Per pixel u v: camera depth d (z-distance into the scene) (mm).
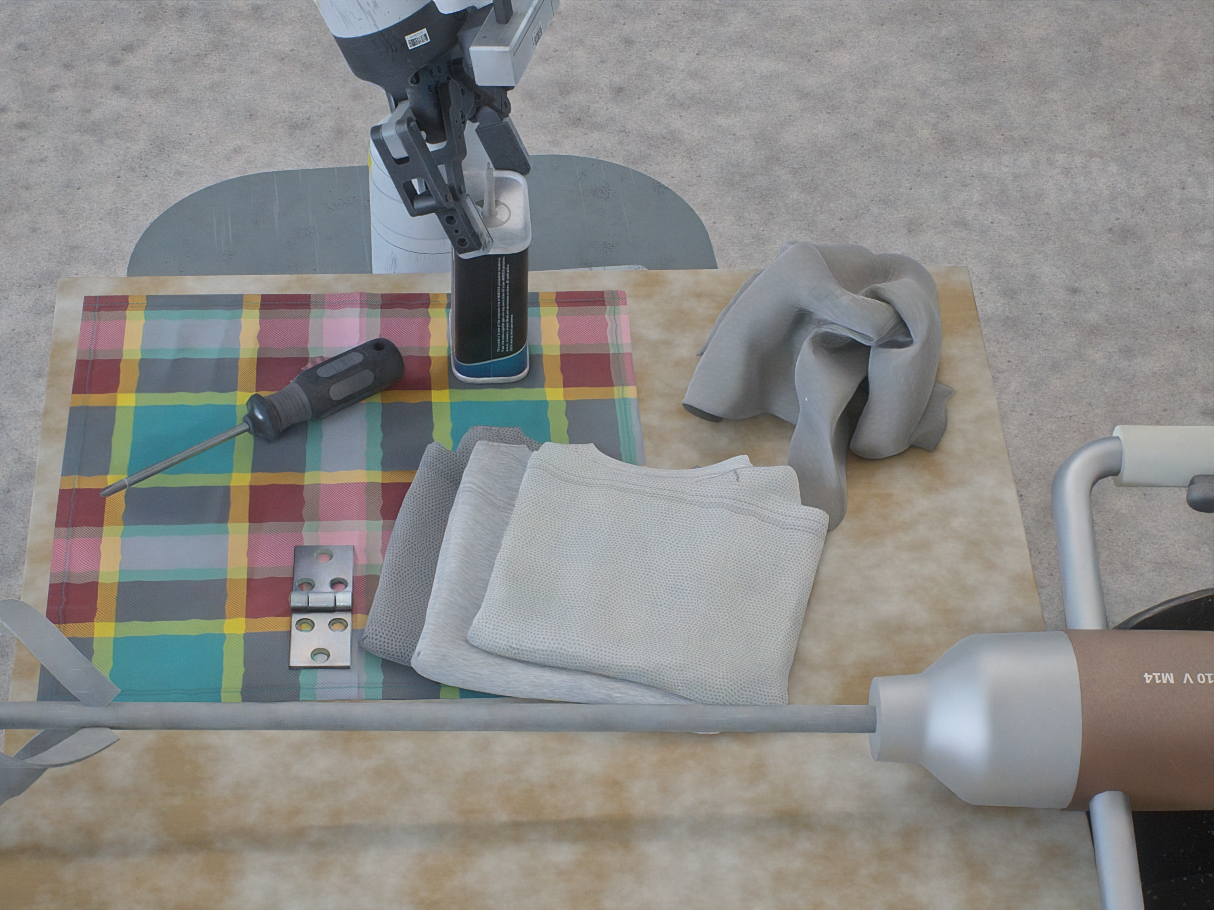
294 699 1623
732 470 1732
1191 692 1530
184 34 3050
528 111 2975
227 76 3001
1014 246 2847
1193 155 2956
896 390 1746
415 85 1676
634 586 1651
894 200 2891
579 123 2963
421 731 1611
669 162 2923
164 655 1644
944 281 1892
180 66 3011
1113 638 1554
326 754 1597
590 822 1569
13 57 3013
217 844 1552
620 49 3053
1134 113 3002
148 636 1653
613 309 1862
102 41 3037
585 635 1614
